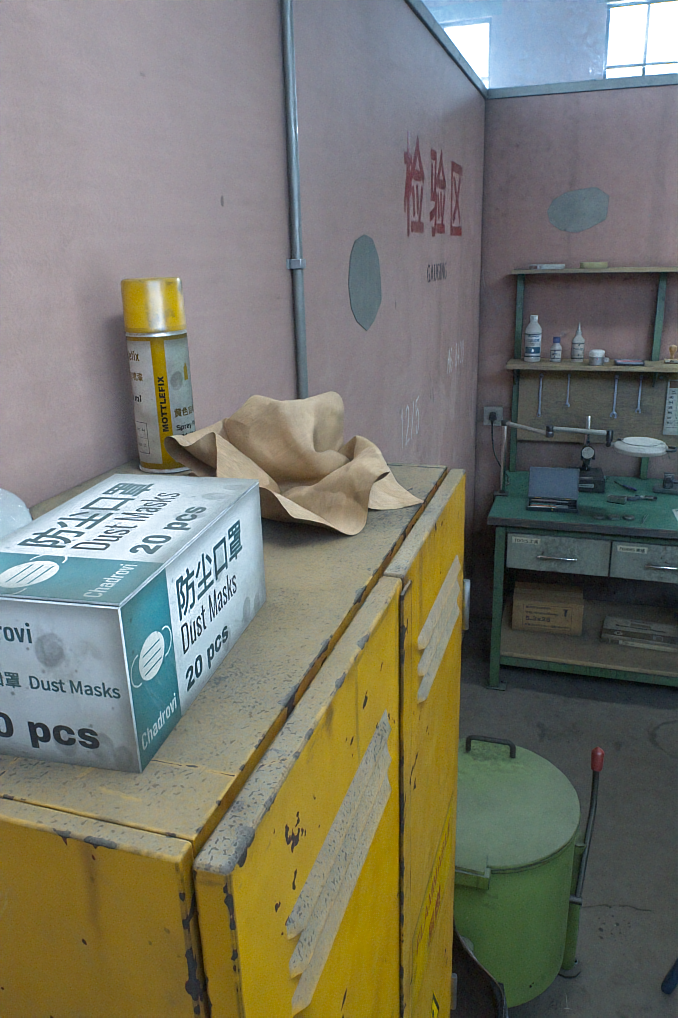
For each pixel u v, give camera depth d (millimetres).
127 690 334
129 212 851
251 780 345
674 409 3310
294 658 443
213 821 325
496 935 1652
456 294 2882
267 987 345
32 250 709
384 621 509
